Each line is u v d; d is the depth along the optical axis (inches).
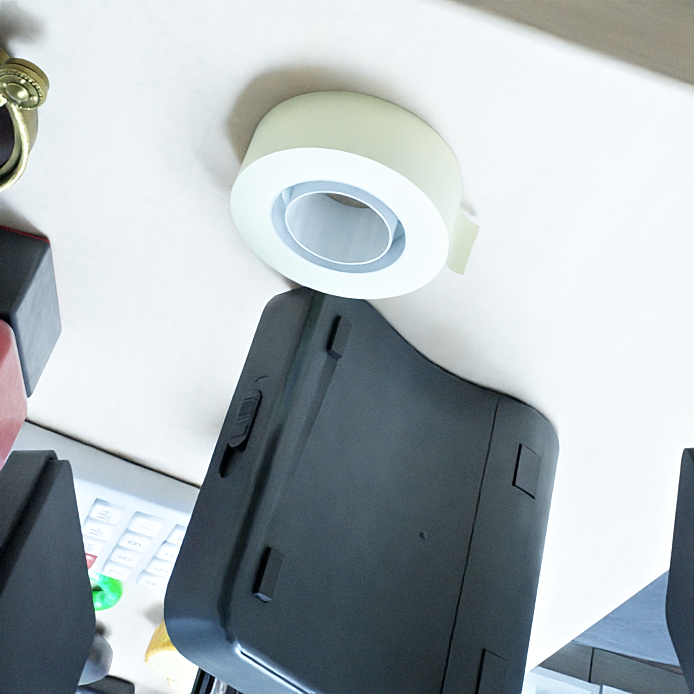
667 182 10.48
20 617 5.12
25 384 14.30
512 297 12.42
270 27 10.08
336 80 10.41
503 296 12.44
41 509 5.46
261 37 10.20
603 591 18.01
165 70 10.83
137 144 11.81
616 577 17.48
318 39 10.06
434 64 9.98
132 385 16.12
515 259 11.88
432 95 10.29
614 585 17.73
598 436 14.31
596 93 9.82
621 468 14.81
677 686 96.28
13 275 13.21
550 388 13.69
